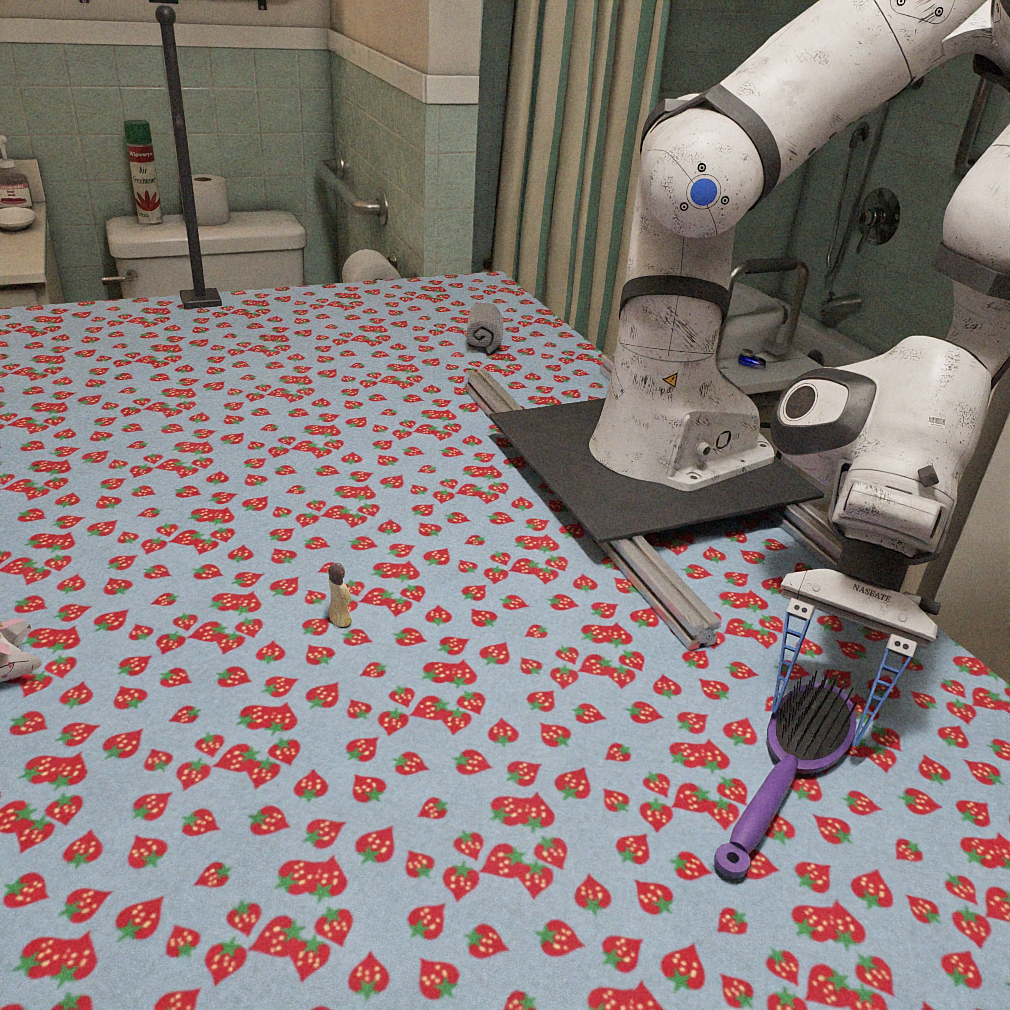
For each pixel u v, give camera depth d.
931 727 0.775
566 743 0.732
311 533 0.958
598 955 0.581
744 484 1.033
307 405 1.207
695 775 0.713
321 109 2.372
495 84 2.517
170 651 0.792
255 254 2.287
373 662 0.797
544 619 0.863
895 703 0.797
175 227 2.230
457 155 1.786
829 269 2.983
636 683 0.797
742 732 0.755
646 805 0.685
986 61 0.845
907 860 0.658
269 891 0.604
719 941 0.595
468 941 0.584
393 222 2.028
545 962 0.575
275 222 2.322
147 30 2.128
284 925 0.585
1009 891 0.642
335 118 2.360
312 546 0.938
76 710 0.728
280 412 1.185
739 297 2.616
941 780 0.725
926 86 2.583
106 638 0.801
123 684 0.755
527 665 0.807
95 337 1.350
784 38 0.819
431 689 0.774
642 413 0.999
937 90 2.552
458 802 0.676
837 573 0.743
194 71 2.214
